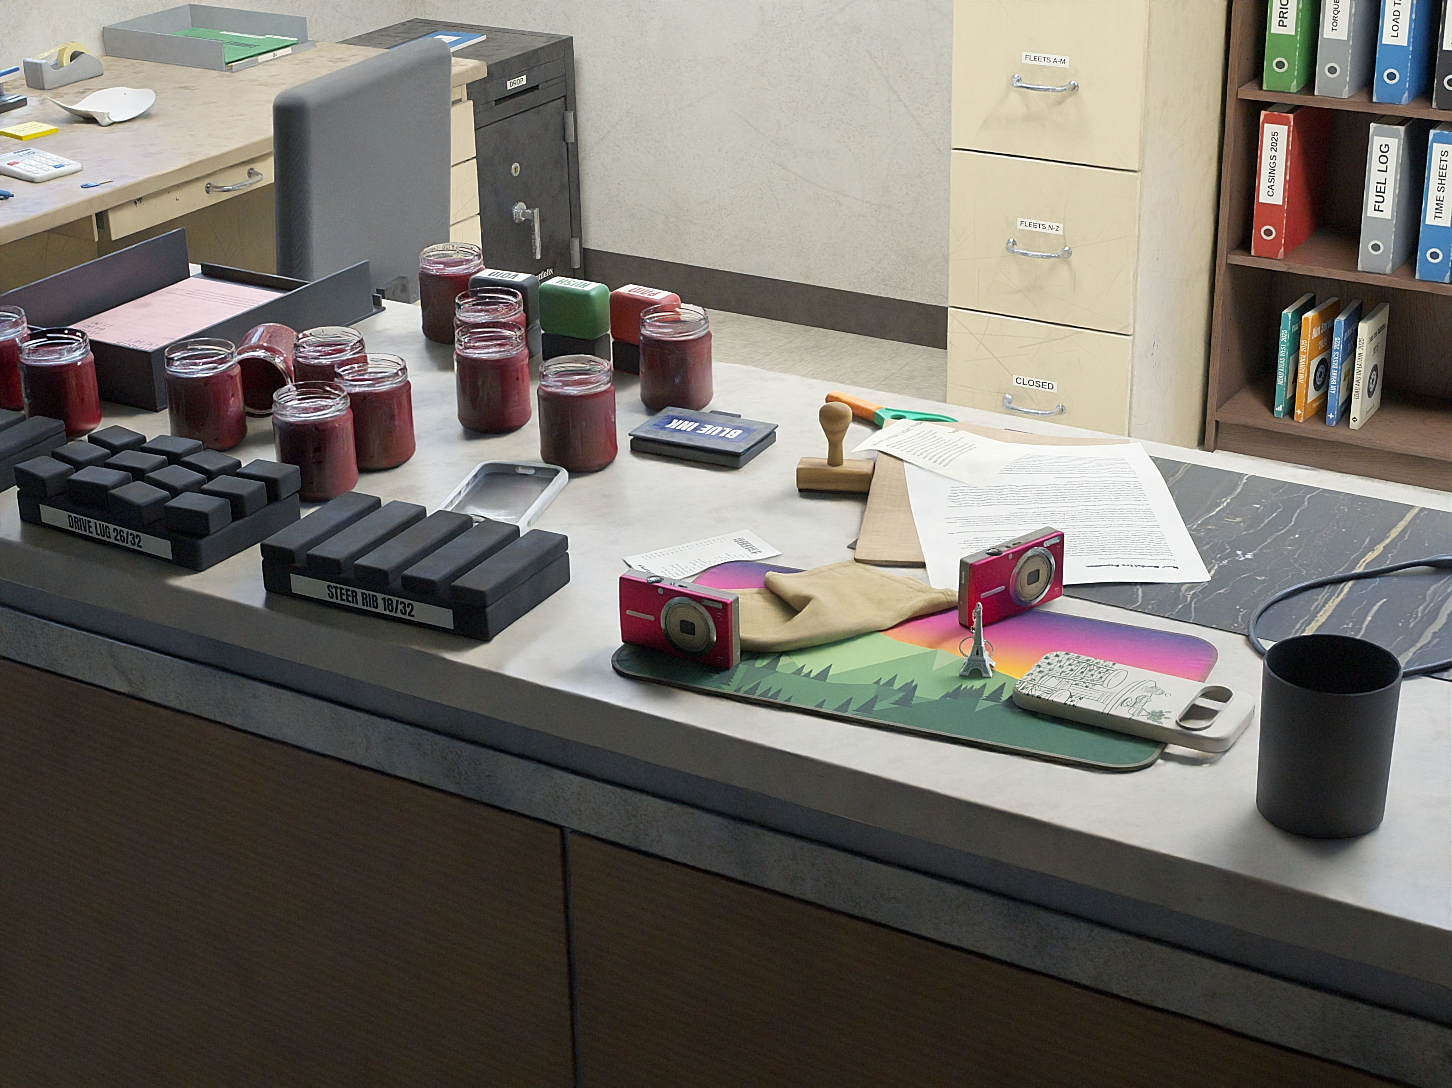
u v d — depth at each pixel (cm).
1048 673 171.0
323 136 368.1
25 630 213.9
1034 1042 170.9
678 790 180.8
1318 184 475.2
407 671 181.3
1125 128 429.8
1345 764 150.2
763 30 538.4
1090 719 166.2
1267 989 159.0
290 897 208.1
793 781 165.4
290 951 210.7
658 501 205.0
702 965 185.3
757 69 542.8
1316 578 188.0
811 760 164.0
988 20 436.2
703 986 186.0
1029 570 181.6
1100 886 155.1
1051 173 440.4
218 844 210.6
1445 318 478.3
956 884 169.6
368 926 204.1
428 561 184.5
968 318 460.3
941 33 515.9
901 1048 177.7
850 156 538.3
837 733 167.0
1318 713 149.1
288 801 203.7
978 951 170.5
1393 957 145.7
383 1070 209.9
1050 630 180.0
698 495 206.0
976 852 159.4
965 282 457.8
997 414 221.9
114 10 499.1
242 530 196.5
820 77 535.1
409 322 249.5
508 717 177.4
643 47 556.6
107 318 249.2
